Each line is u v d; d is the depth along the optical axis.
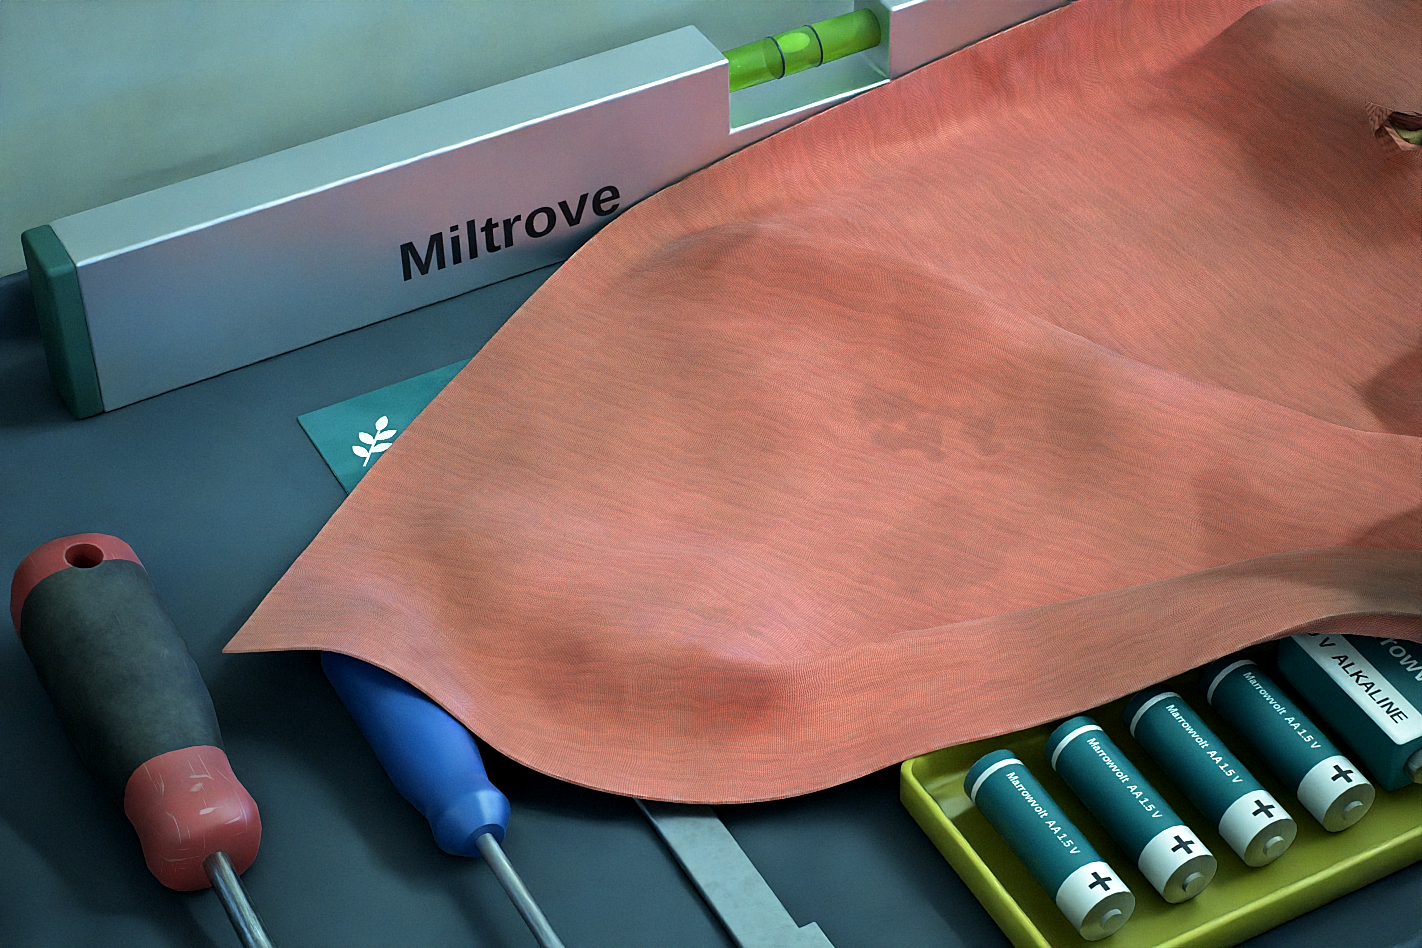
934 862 0.665
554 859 0.668
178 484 0.768
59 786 0.688
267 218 0.778
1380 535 0.733
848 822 0.675
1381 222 0.828
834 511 0.753
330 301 0.805
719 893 0.656
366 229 0.796
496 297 0.825
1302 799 0.664
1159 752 0.672
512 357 0.802
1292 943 0.646
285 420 0.787
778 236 0.806
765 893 0.656
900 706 0.691
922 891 0.659
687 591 0.714
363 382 0.798
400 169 0.790
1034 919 0.649
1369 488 0.747
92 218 0.772
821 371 0.786
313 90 0.849
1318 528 0.737
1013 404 0.775
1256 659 0.708
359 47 0.848
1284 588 0.690
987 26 0.863
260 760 0.693
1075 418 0.767
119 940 0.653
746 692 0.686
